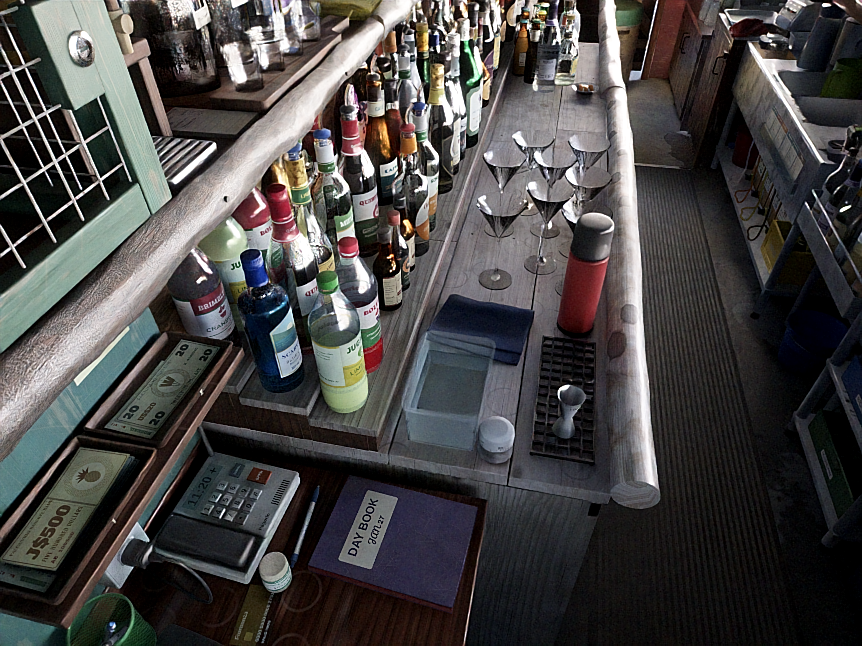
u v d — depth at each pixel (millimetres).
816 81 2866
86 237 451
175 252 545
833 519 1803
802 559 1822
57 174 592
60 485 678
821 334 2434
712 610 1706
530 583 1209
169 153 643
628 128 1908
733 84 3377
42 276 416
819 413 1998
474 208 1624
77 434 743
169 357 840
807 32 3132
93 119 478
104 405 765
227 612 856
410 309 1204
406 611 853
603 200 1647
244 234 981
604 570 1800
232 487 969
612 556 1833
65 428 722
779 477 2043
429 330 1205
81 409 744
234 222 963
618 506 1962
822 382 1973
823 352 2278
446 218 1467
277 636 830
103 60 443
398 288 1171
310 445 1046
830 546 1805
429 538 919
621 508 1957
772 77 2796
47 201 553
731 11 3597
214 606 862
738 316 2681
